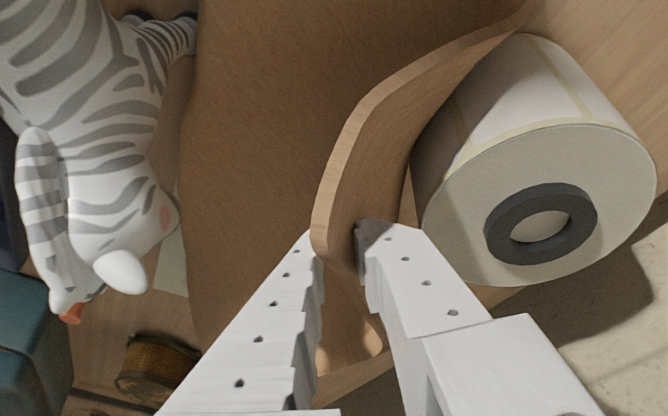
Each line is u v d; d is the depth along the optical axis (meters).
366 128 0.096
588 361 0.268
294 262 0.096
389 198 0.132
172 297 0.314
